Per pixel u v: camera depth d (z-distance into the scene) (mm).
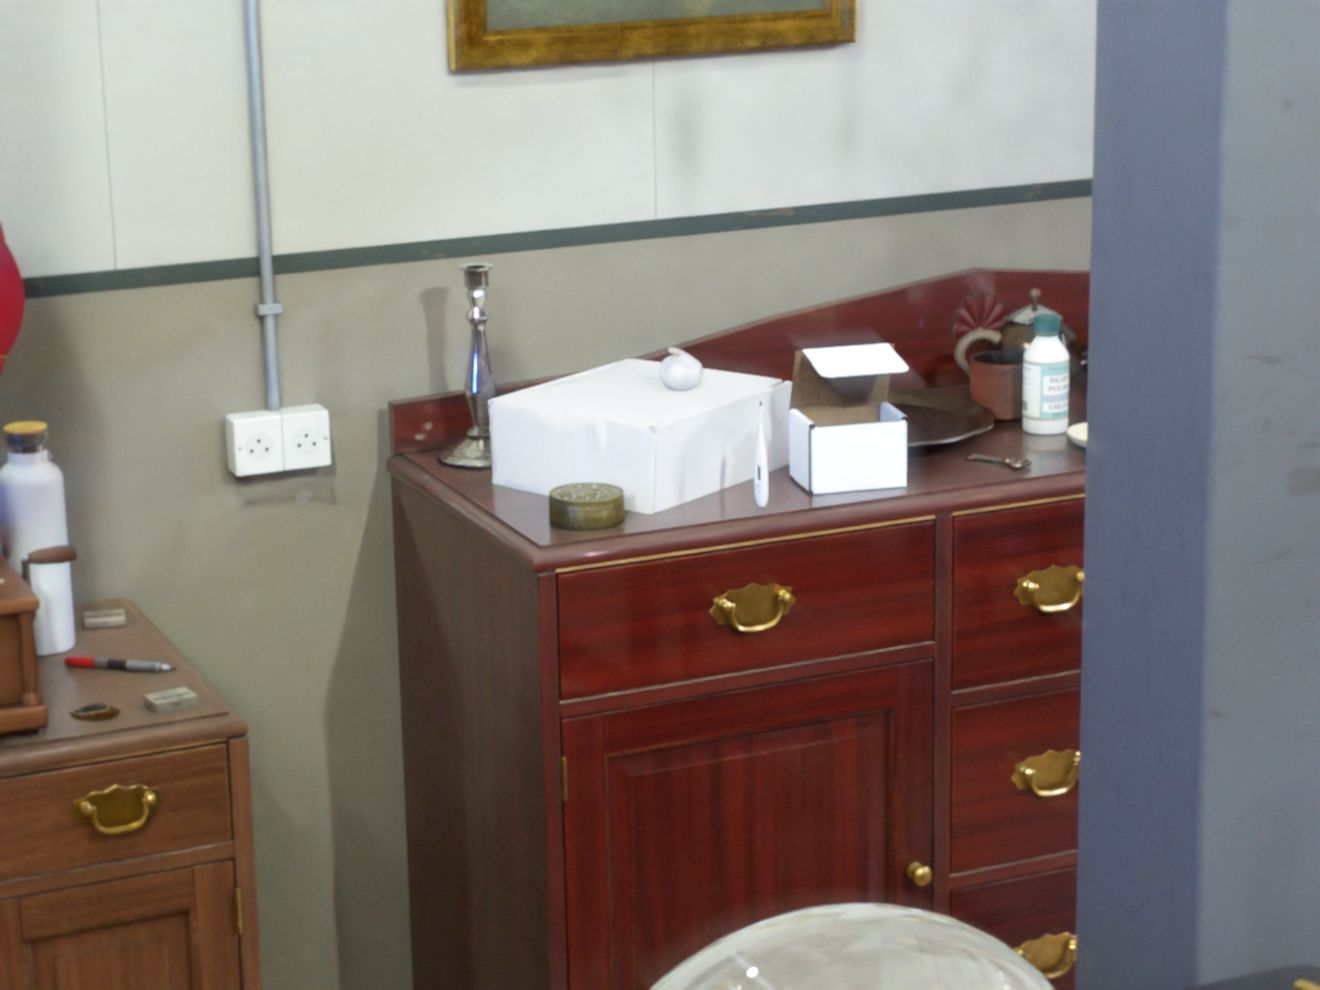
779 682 3321
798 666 3320
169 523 3515
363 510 3615
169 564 3527
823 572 3304
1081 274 3916
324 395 3558
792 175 3754
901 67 3782
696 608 3247
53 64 3329
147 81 3379
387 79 3498
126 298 3428
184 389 3483
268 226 3463
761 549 3264
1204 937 1934
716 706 3288
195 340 3474
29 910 3021
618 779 3267
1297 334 1849
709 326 3754
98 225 3394
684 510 3295
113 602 3465
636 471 3279
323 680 3647
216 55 3405
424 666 3562
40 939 3042
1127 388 1923
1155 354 1887
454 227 3578
